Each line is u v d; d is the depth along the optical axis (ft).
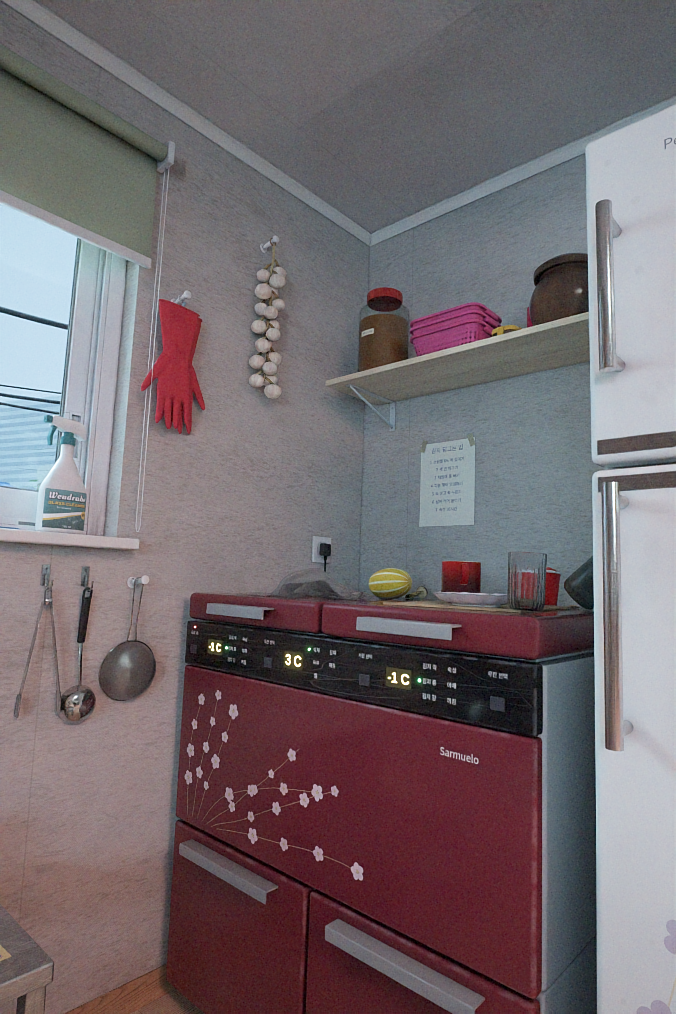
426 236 6.833
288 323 6.306
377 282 7.260
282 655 4.193
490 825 3.040
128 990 4.602
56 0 4.413
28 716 4.201
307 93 5.215
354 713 3.709
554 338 4.933
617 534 2.559
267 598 4.403
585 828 3.339
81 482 4.599
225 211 5.763
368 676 3.658
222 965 4.240
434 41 4.657
